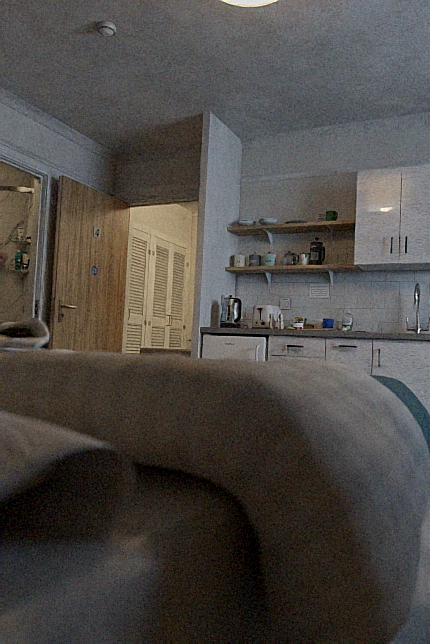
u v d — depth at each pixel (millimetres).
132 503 547
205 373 564
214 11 2803
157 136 4508
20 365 657
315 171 4209
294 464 506
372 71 3315
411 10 2717
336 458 525
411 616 1557
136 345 5896
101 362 624
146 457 594
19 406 644
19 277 5395
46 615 330
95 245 4570
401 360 3314
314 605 485
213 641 537
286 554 508
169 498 571
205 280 3971
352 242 4068
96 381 603
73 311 4353
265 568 546
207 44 3110
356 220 3764
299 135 4280
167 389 565
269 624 691
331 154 4183
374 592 485
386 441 714
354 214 4074
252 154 4479
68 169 4473
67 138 4478
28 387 638
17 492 426
